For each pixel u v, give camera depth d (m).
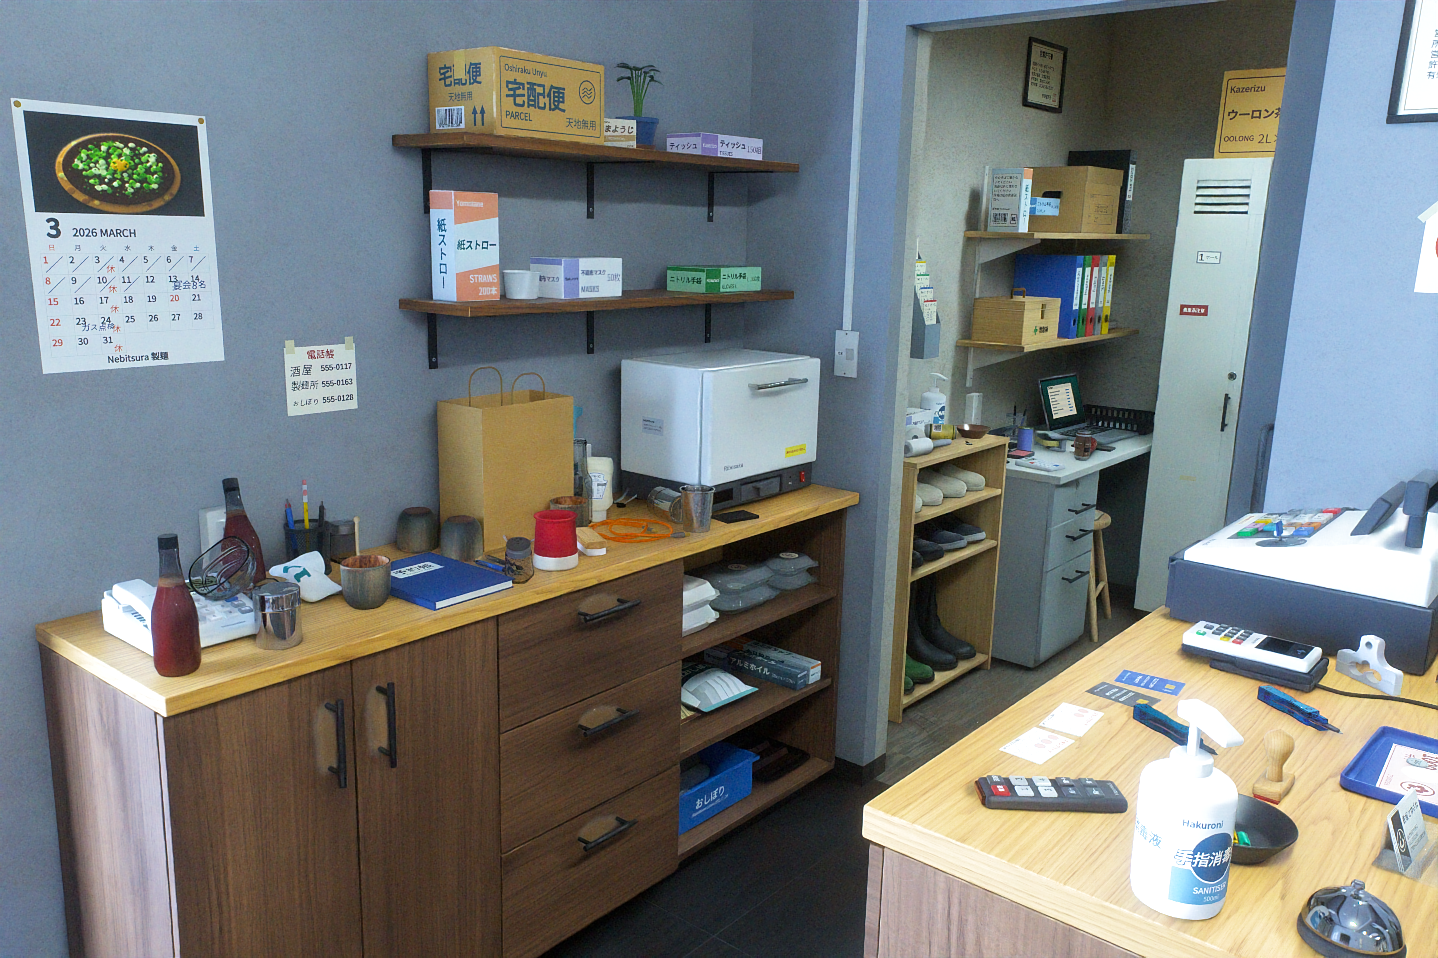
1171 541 4.438
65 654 1.835
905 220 2.899
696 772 2.991
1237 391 4.202
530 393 2.580
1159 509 4.448
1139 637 1.817
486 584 2.102
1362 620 1.714
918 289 3.812
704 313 3.077
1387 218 2.186
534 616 2.170
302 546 2.146
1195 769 1.063
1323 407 2.303
